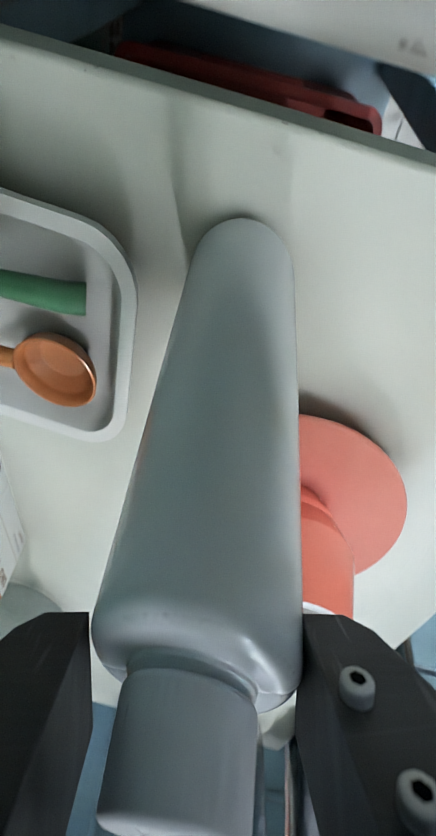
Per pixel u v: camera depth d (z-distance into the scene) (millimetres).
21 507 345
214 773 69
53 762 69
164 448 101
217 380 111
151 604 77
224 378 112
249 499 91
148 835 79
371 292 188
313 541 213
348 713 69
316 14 51
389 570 317
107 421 240
